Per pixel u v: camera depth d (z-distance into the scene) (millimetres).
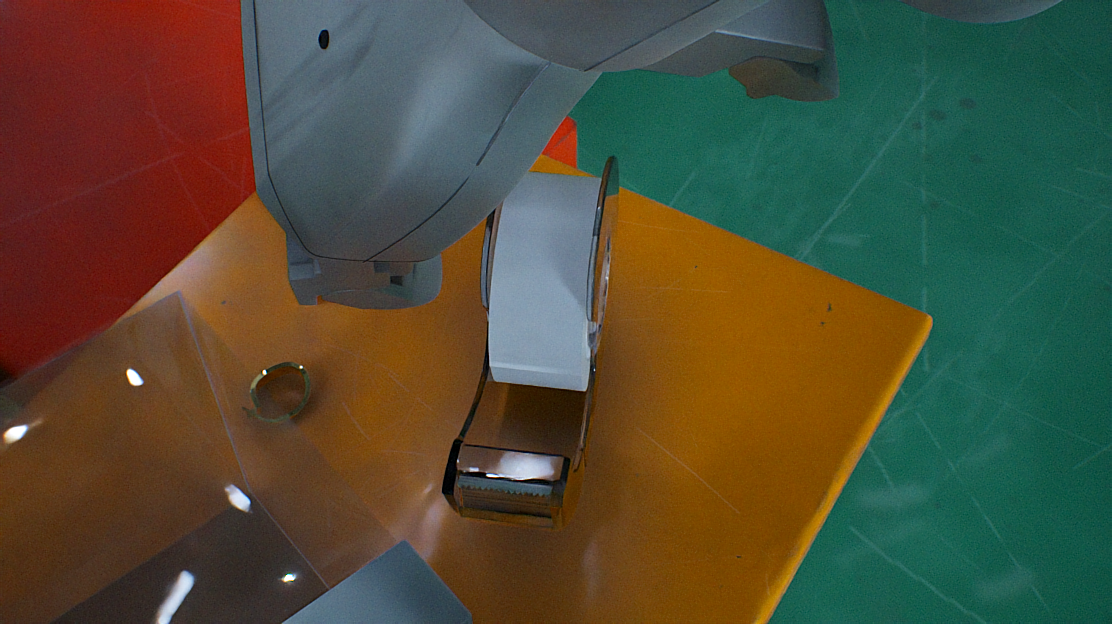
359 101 214
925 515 1448
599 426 438
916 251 1700
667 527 412
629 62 195
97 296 600
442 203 229
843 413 439
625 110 1890
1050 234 1713
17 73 654
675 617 393
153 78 670
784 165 1808
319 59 224
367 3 208
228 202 640
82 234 615
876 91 1902
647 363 454
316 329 468
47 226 613
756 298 472
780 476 423
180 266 489
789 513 415
